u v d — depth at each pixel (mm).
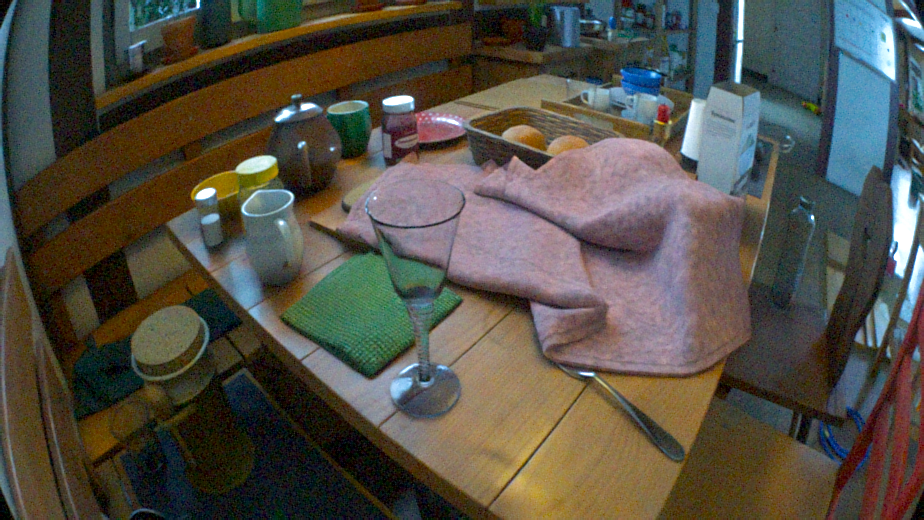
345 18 1248
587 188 693
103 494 544
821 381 782
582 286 534
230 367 883
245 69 1142
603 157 708
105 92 808
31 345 391
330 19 1224
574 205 679
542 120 947
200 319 617
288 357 495
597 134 866
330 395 453
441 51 1659
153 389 511
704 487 642
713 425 746
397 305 540
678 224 522
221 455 619
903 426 321
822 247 2167
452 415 422
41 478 211
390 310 534
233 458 643
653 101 1034
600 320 503
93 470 546
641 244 583
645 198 568
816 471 601
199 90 1013
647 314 523
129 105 892
